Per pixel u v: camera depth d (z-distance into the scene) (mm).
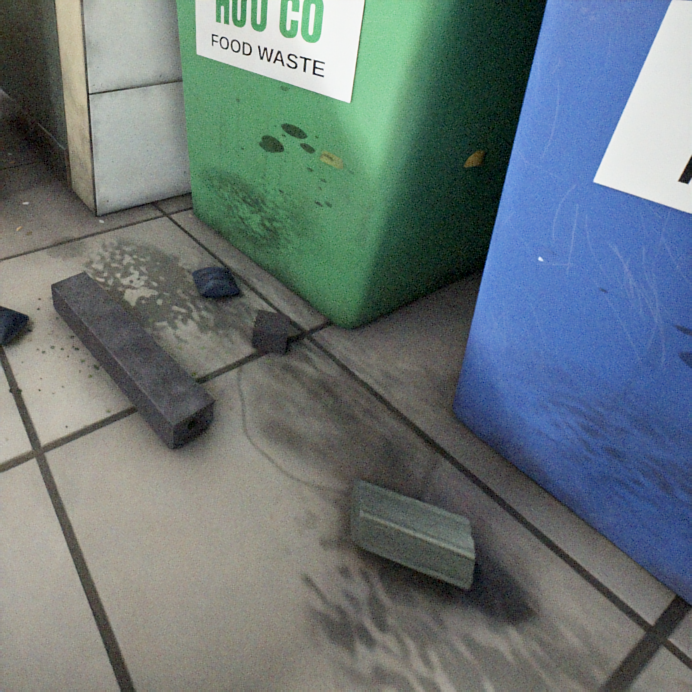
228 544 372
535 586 346
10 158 1025
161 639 322
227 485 411
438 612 333
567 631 324
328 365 525
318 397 489
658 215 286
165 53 738
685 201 273
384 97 424
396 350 543
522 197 350
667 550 335
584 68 296
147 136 785
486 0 386
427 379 507
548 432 385
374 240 495
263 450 439
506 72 452
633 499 344
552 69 311
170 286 643
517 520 386
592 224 317
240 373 516
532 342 375
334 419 466
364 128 453
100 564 361
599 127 298
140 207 834
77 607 338
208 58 634
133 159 792
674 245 284
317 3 455
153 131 787
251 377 512
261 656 314
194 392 448
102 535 378
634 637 320
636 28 271
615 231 307
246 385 503
